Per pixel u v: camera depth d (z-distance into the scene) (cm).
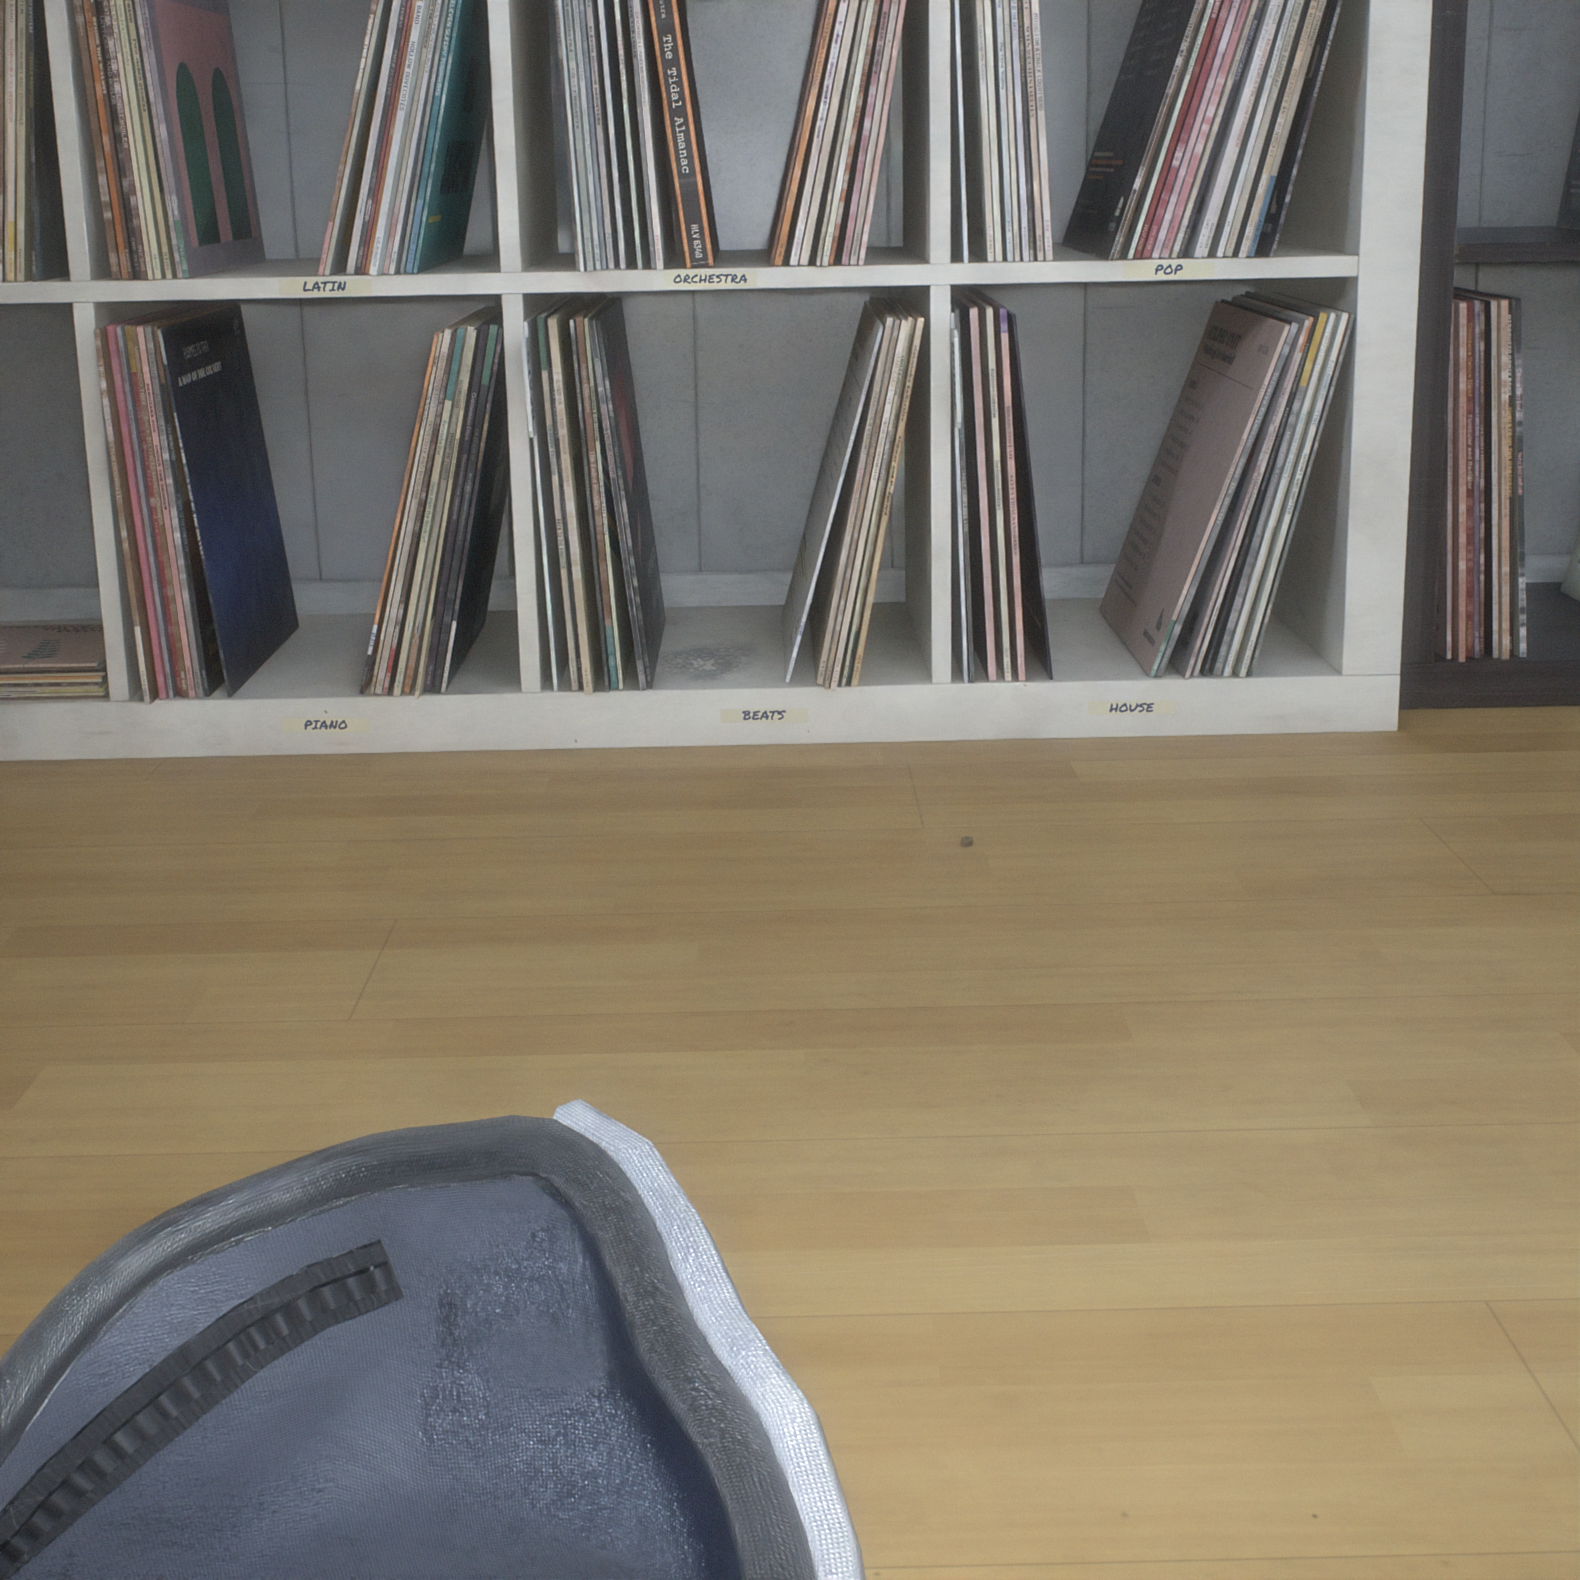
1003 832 177.6
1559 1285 105.9
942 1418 95.8
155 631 202.4
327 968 150.6
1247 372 205.0
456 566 201.2
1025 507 206.9
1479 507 210.5
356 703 203.8
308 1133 125.1
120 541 202.2
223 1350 39.8
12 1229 114.5
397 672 202.4
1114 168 204.2
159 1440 39.6
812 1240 111.7
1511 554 211.5
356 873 170.6
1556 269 243.4
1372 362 197.5
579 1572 42.9
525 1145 38.6
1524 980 144.3
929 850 173.4
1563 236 214.2
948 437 199.0
